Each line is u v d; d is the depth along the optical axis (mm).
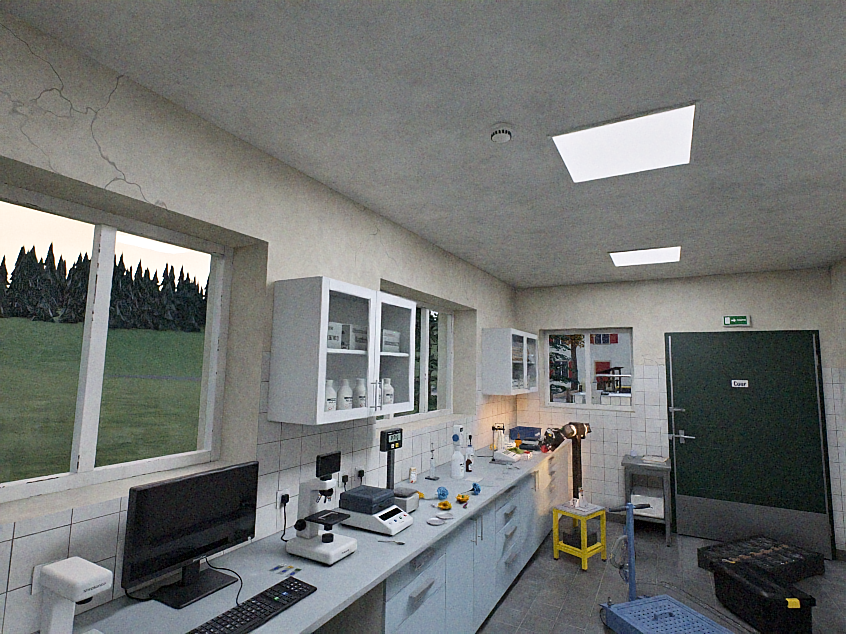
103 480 1786
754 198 2726
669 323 5050
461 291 4354
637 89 1690
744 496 4517
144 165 1718
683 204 2845
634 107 1806
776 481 4409
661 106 1796
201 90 1746
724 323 4761
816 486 4263
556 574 3787
